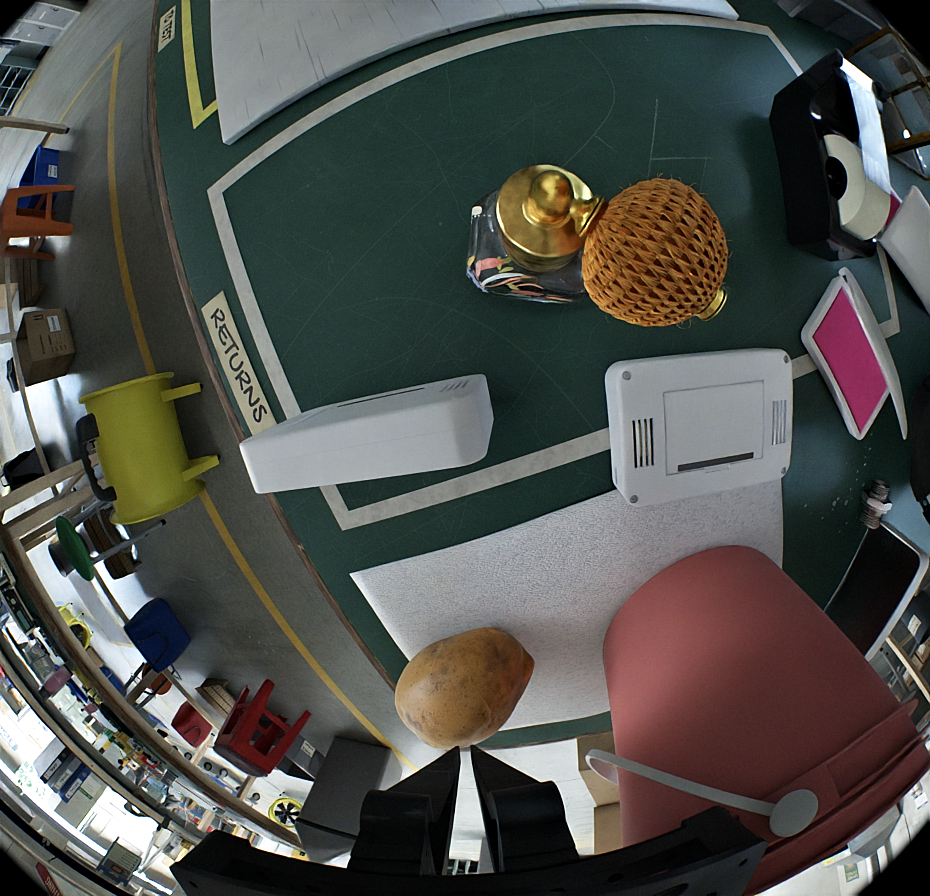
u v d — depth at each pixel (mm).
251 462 144
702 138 128
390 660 270
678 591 176
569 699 252
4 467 1138
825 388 154
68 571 1435
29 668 2093
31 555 2267
